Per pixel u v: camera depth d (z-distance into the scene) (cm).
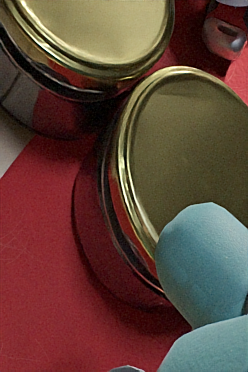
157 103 17.4
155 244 15.5
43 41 15.9
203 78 18.9
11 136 20.5
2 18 16.2
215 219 8.6
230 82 28.2
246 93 28.6
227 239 8.2
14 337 18.0
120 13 17.8
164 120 17.3
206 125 18.2
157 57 18.2
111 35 17.3
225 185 17.8
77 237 20.4
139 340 20.4
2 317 18.0
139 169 16.1
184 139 17.5
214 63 28.0
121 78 17.1
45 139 21.1
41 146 20.9
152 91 17.4
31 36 15.8
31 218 19.7
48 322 18.8
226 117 18.9
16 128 20.7
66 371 18.5
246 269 7.8
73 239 20.3
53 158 21.0
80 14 16.9
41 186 20.3
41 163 20.7
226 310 7.7
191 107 18.1
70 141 21.7
